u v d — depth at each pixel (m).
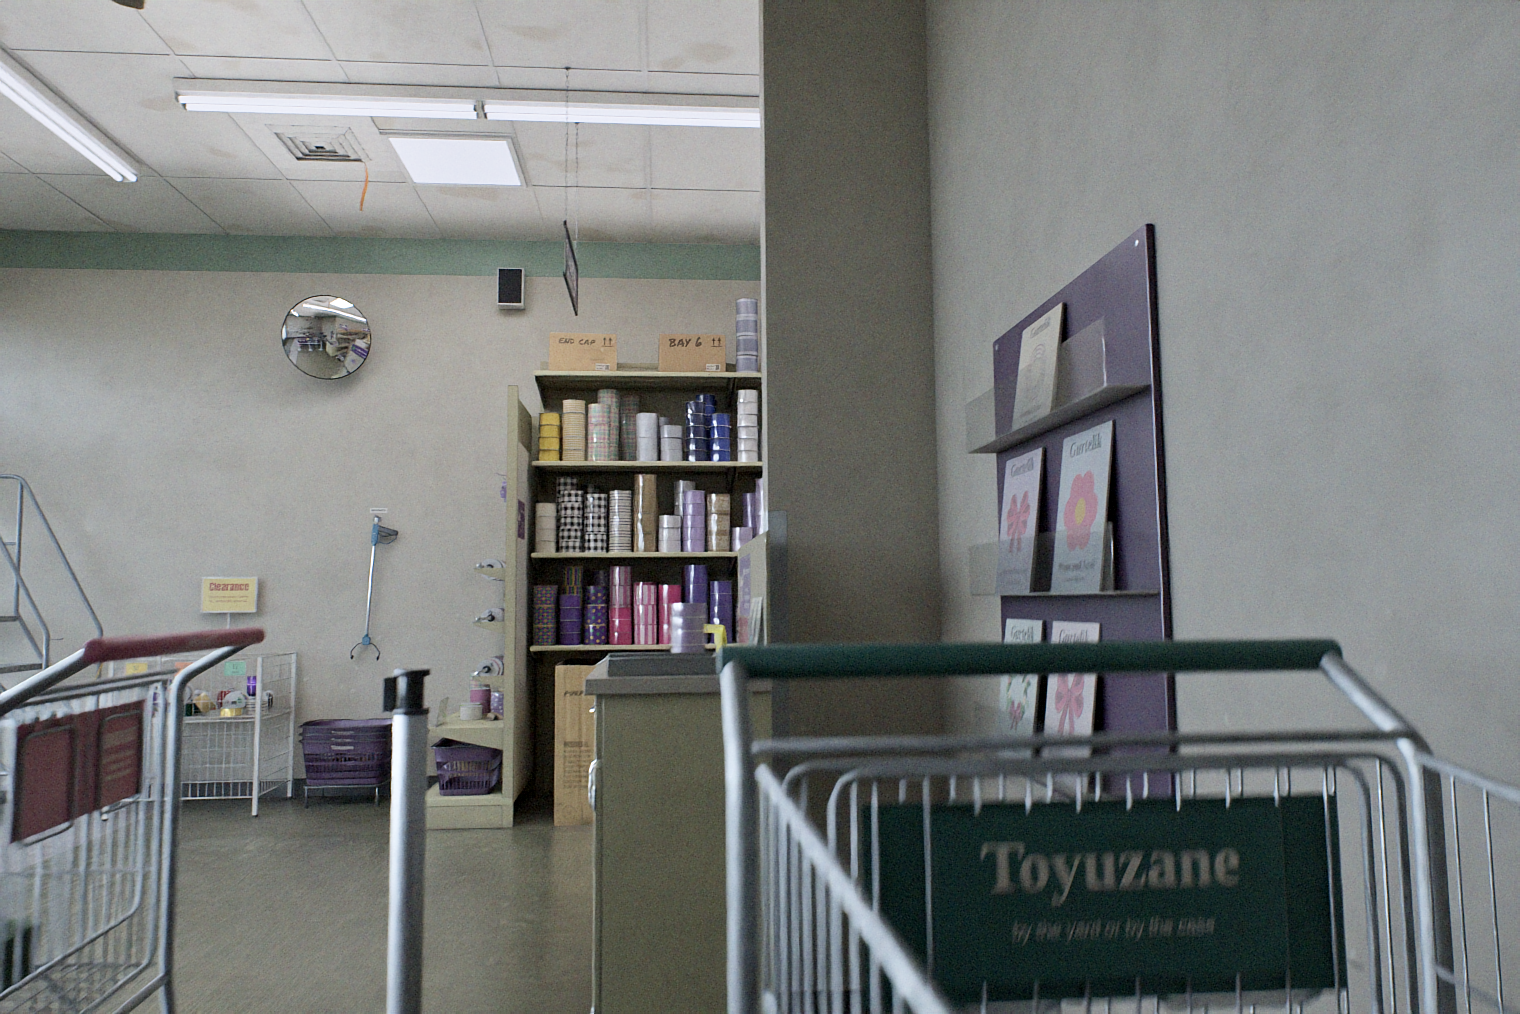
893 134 2.832
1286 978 0.763
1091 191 1.766
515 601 5.092
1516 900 0.888
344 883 4.009
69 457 5.871
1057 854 0.751
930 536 2.737
